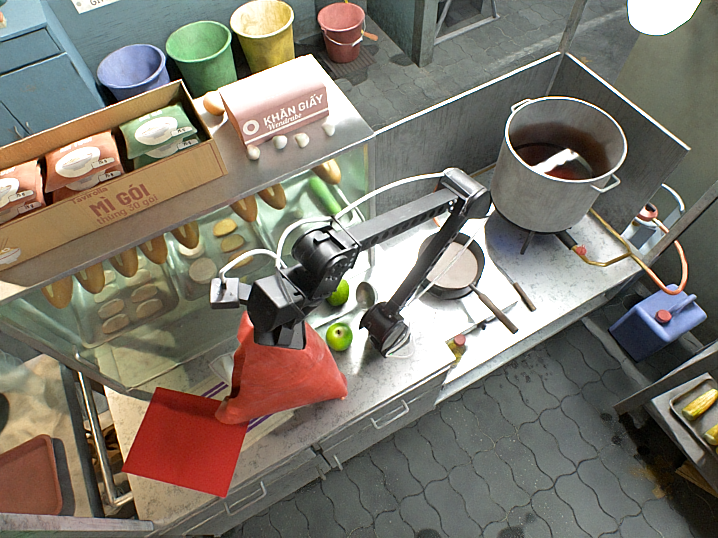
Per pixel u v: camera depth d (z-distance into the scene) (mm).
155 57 2731
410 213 818
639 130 1439
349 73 3078
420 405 1524
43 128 2416
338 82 3039
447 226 1042
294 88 919
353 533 1758
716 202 1702
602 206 1720
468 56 3102
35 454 1247
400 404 1340
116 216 859
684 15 455
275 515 1802
